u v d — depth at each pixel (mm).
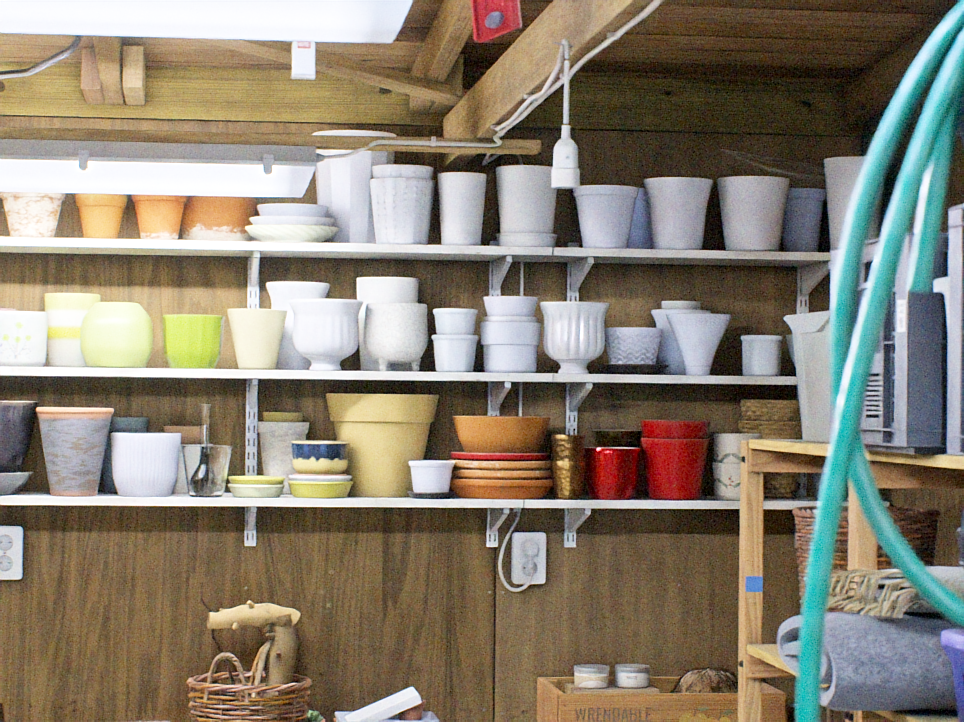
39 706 5698
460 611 5820
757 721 4663
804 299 5914
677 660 5882
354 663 5788
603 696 5352
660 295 5888
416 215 5517
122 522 5727
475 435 5567
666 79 5892
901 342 3511
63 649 5706
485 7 3593
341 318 5471
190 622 5743
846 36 5406
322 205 5514
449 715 5814
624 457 5562
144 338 5456
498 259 5721
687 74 5835
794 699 5915
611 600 5864
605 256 5581
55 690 5703
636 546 5873
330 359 5496
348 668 5786
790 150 5932
